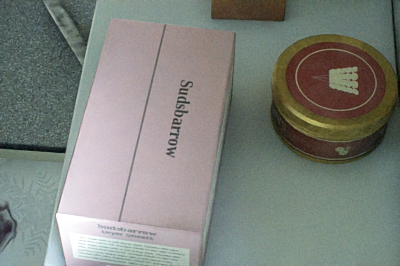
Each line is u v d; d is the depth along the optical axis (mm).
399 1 774
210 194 620
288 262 653
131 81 651
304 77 695
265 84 749
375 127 678
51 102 1394
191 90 646
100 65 660
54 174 1284
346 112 676
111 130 626
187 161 611
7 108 1386
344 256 656
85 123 629
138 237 593
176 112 635
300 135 690
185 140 621
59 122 1371
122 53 667
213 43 672
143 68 659
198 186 599
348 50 712
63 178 694
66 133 1360
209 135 624
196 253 598
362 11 799
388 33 784
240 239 664
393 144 715
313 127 673
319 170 700
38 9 1509
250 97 741
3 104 1391
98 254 618
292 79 694
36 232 1225
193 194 596
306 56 708
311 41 716
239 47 772
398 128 724
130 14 794
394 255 656
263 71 757
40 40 1468
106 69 658
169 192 597
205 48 669
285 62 703
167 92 645
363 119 671
